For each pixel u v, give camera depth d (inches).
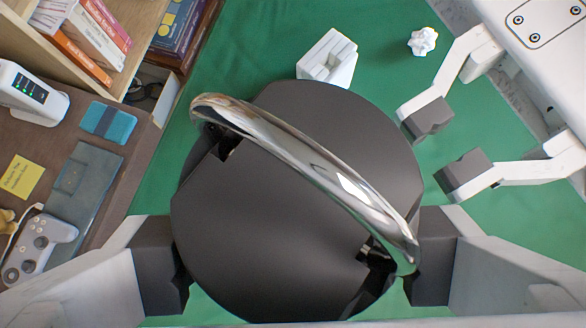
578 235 21.14
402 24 24.37
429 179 21.96
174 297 3.23
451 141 22.49
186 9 48.43
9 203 31.91
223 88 23.41
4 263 28.89
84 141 33.16
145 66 51.03
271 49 24.02
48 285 2.55
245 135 1.97
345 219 2.87
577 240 21.08
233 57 23.91
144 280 3.16
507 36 5.53
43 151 32.97
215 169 2.96
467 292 3.07
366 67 23.67
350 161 3.00
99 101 34.04
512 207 21.54
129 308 3.11
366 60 23.78
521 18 5.44
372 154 3.02
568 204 21.56
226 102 2.06
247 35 24.27
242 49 24.03
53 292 2.53
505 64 6.17
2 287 30.30
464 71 6.26
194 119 2.52
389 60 23.77
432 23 24.37
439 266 3.17
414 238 2.10
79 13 32.10
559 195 21.68
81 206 31.25
